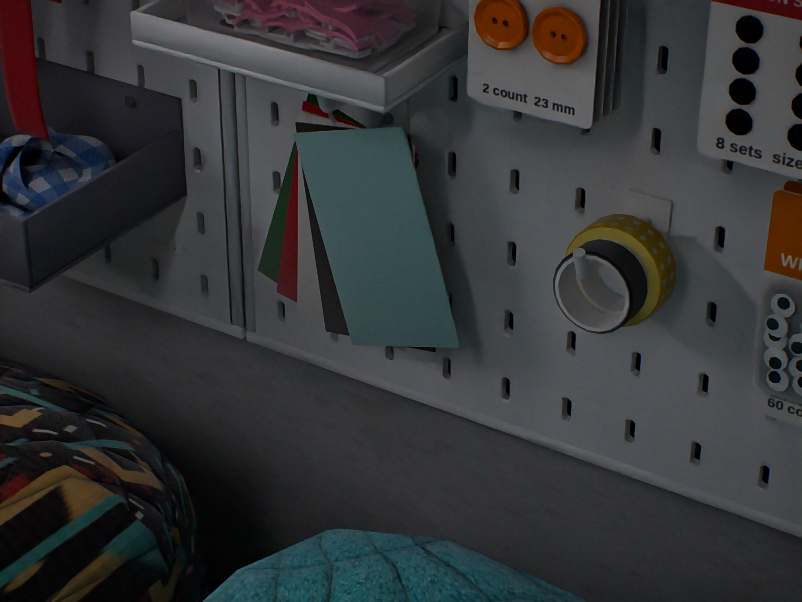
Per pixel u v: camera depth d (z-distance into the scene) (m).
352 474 0.948
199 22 0.763
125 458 0.847
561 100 0.685
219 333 0.955
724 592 0.845
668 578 0.860
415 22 0.730
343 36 0.712
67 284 1.006
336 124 0.781
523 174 0.775
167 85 0.867
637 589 0.874
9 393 0.853
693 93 0.713
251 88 0.838
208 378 0.976
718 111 0.657
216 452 1.000
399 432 0.915
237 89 0.843
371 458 0.934
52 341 1.035
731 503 0.792
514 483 0.887
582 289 0.743
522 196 0.781
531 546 0.900
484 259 0.808
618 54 0.692
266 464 0.981
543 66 0.683
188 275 0.918
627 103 0.731
